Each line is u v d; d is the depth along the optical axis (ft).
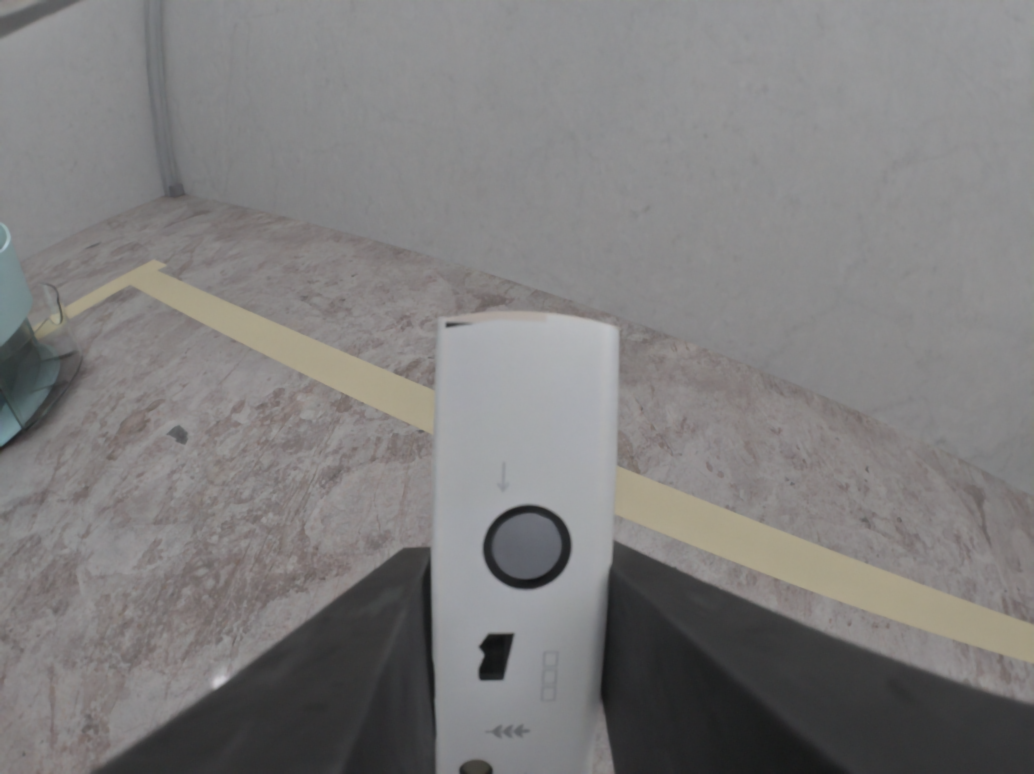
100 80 1.335
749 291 1.122
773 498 0.858
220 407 0.878
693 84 0.905
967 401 0.941
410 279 1.382
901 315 0.946
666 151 1.026
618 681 0.217
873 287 0.952
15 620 0.435
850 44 0.684
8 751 0.281
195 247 1.468
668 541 0.762
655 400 1.059
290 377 0.977
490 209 1.333
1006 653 0.547
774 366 1.197
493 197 1.306
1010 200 0.651
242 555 0.642
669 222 1.124
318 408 0.915
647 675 0.176
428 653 0.234
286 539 0.679
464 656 0.228
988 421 0.926
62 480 0.659
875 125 0.756
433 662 0.232
